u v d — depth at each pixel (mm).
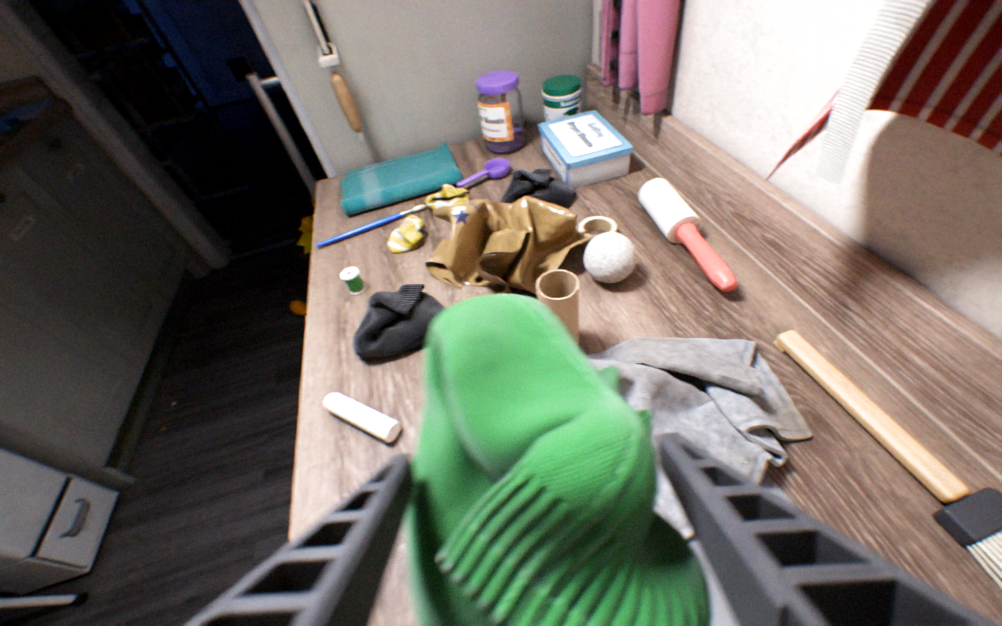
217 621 66
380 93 789
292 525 389
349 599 72
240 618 66
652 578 85
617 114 776
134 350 1588
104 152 1741
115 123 1728
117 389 1466
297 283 2075
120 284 1627
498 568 92
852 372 415
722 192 559
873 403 374
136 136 1834
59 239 1428
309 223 1579
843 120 230
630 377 377
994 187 303
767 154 493
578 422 87
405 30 730
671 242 573
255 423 1546
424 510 114
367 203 727
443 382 124
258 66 3994
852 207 411
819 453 369
